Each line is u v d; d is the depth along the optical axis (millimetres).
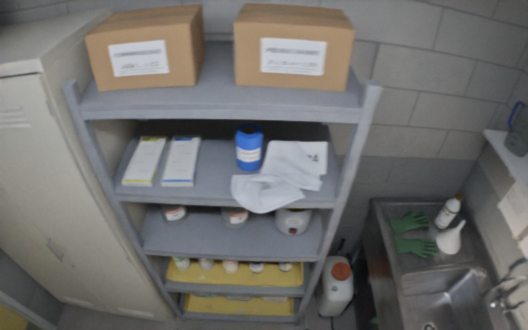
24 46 703
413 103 1271
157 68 766
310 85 803
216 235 1325
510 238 1173
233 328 1952
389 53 1114
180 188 1017
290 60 756
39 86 647
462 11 954
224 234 1331
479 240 1404
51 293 1757
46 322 1676
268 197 996
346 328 1954
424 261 1382
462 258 1380
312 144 1056
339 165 1545
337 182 1057
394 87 1224
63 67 731
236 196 996
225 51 997
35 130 748
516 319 1041
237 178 1057
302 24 695
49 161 836
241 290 1556
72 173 872
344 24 719
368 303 1901
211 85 816
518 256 1102
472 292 1291
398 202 1664
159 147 1143
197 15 785
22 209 1033
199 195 997
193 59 767
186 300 1926
